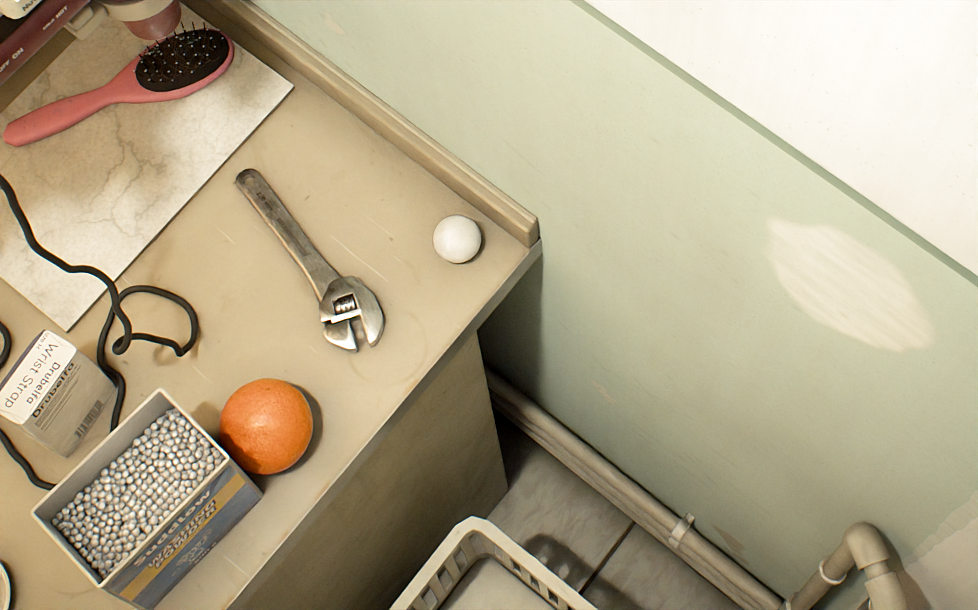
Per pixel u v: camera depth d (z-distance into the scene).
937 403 1.101
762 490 1.624
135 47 1.541
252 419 1.311
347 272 1.448
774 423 1.409
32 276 1.440
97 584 1.185
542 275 1.563
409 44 1.289
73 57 1.537
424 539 1.924
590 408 1.884
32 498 1.360
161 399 1.265
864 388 1.179
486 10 1.112
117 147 1.495
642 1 0.930
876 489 1.353
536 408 2.014
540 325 1.732
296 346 1.417
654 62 0.983
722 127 0.989
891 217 0.923
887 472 1.296
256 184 1.477
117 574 1.194
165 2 1.353
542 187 1.341
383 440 1.477
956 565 1.367
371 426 1.386
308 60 1.492
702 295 1.271
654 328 1.437
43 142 1.498
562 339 1.713
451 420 1.662
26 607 1.321
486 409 1.775
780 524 1.683
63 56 1.537
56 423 1.315
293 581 1.511
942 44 0.744
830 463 1.386
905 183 0.879
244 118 1.508
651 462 1.884
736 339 1.298
